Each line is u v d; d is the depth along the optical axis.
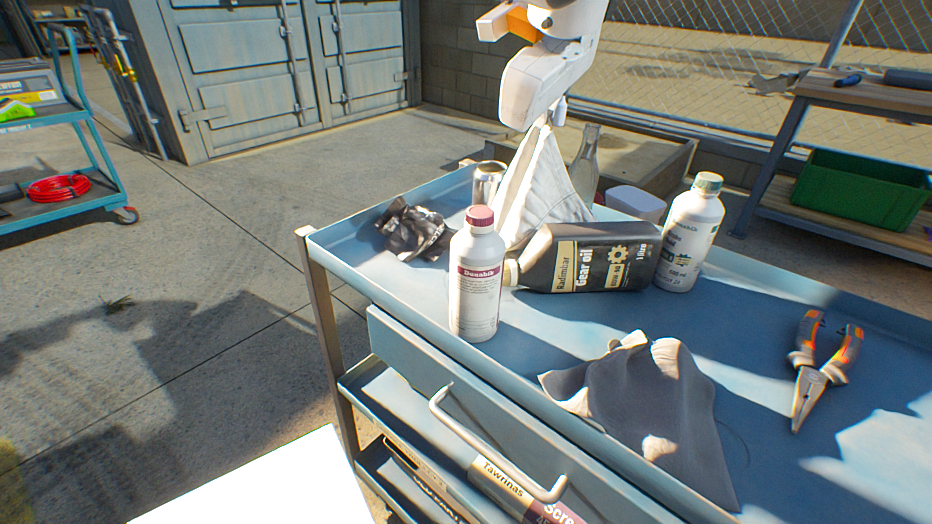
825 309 0.640
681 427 0.439
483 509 0.728
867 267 2.252
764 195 2.455
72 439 1.333
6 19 5.640
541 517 0.692
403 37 4.151
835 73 2.306
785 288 0.666
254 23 3.079
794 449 0.450
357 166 3.188
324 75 3.647
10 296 1.878
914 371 0.545
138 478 1.239
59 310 1.813
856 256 2.339
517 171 0.670
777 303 0.651
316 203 2.681
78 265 2.079
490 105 4.189
